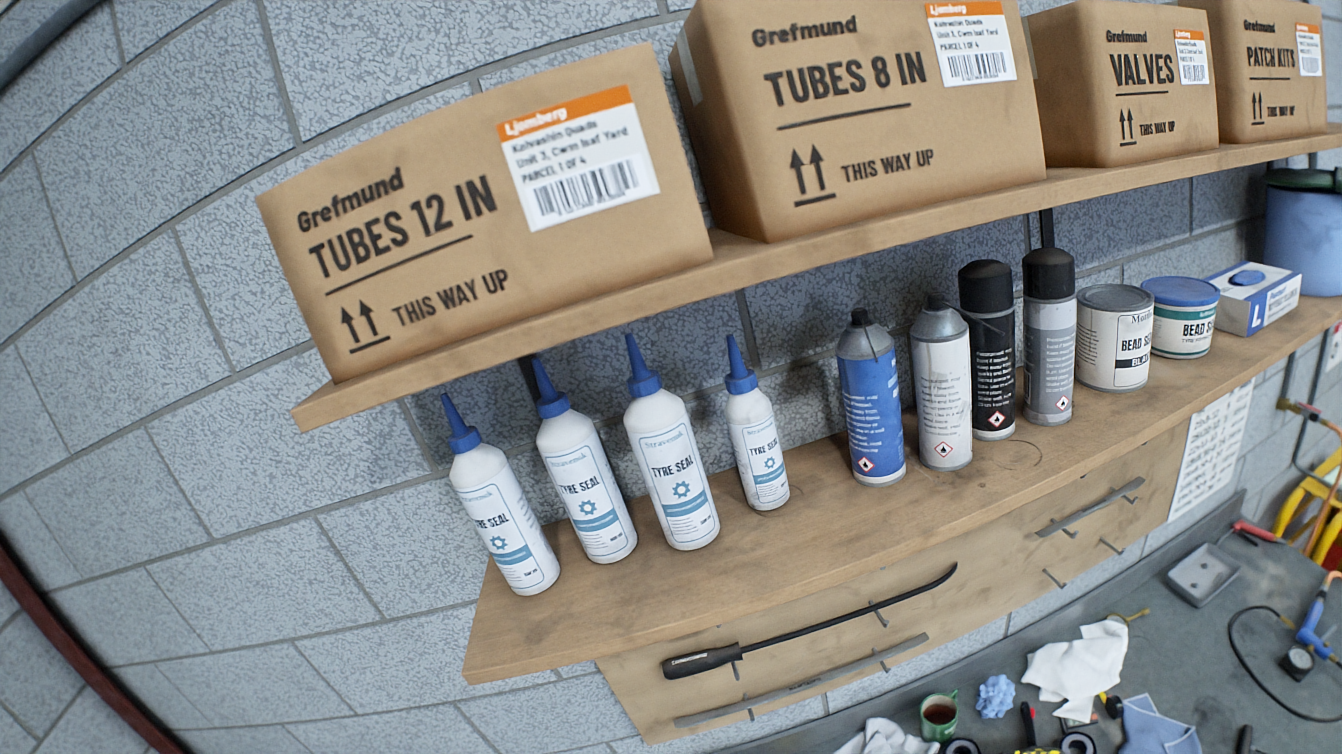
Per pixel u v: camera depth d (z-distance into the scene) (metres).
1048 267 0.506
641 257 0.382
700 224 0.380
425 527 0.685
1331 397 1.023
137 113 0.419
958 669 0.984
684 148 0.561
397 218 0.347
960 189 0.400
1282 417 0.972
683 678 0.847
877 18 0.340
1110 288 0.615
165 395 0.553
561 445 0.530
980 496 0.519
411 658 0.773
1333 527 0.874
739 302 0.639
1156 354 0.635
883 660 0.919
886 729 0.976
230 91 0.442
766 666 0.866
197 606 0.681
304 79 0.459
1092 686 0.855
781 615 0.821
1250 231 0.726
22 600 0.570
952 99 0.370
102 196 0.442
